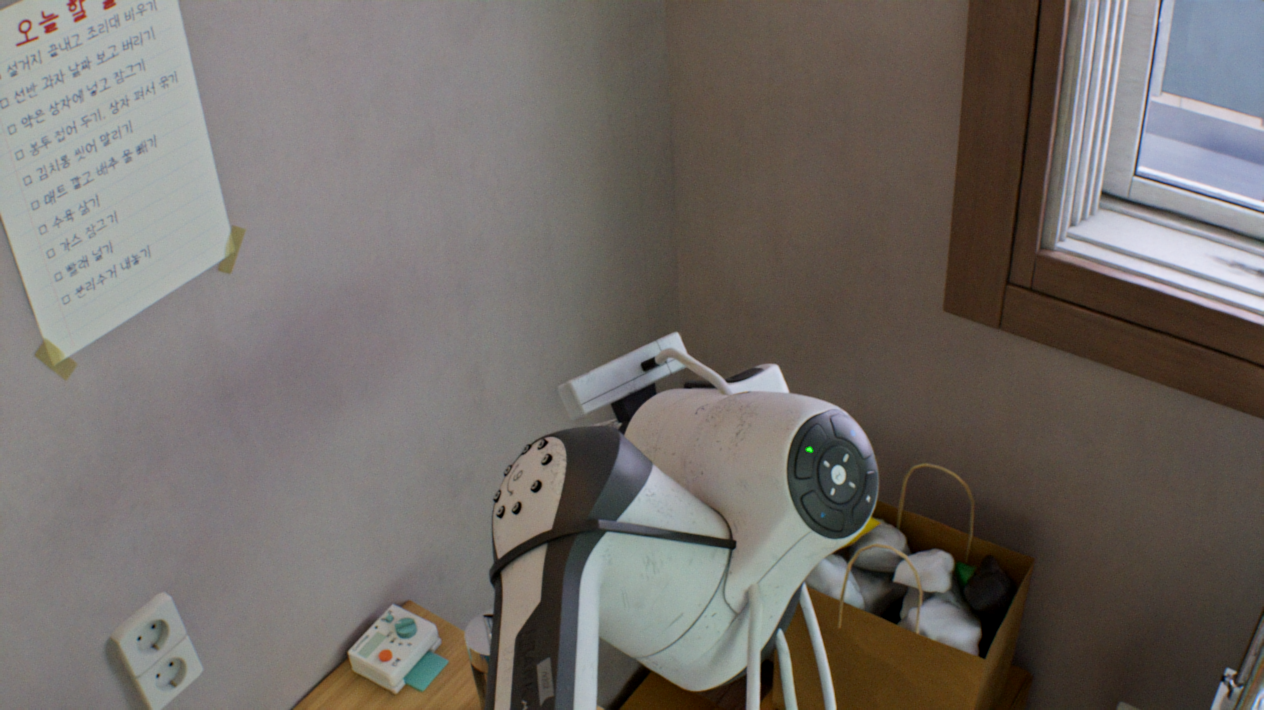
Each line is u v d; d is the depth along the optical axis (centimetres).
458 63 130.7
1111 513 159.1
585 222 160.2
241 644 130.0
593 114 154.2
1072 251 144.7
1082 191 147.1
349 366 131.5
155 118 100.9
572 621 60.0
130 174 100.5
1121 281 138.7
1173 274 140.6
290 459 128.1
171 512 116.2
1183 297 135.0
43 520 103.4
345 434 134.2
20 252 93.7
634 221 170.0
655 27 159.4
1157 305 137.3
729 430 70.4
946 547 166.1
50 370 99.7
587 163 156.4
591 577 62.3
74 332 100.5
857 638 157.2
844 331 171.1
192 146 105.1
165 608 117.1
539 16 139.3
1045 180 138.2
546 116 146.4
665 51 163.1
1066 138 135.7
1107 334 143.2
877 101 148.2
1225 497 146.6
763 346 182.1
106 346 104.0
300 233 119.6
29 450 100.1
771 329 179.3
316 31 112.9
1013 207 142.2
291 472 128.8
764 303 177.5
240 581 127.1
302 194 118.2
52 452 102.3
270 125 112.0
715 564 67.3
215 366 115.5
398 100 125.0
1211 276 138.7
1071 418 155.3
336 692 141.1
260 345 119.7
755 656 65.9
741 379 82.0
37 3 87.8
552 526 63.3
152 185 102.8
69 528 106.1
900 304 162.7
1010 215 143.0
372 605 147.5
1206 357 136.3
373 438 138.4
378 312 132.7
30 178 92.4
